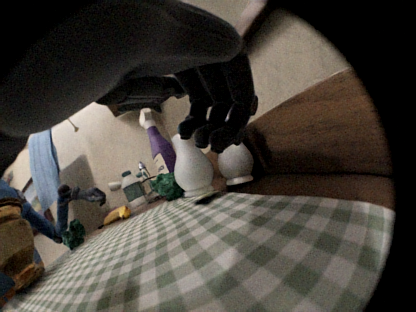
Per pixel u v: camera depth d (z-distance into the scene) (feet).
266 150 0.390
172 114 1.613
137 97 0.186
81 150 2.234
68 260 0.492
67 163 2.212
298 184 0.242
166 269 0.197
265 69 0.240
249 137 0.443
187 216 0.426
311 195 0.172
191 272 0.167
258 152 0.437
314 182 0.200
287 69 0.168
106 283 0.205
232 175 0.469
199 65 0.170
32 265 0.302
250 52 0.226
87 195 1.533
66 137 2.118
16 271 0.178
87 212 2.414
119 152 2.368
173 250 0.247
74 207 2.355
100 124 2.222
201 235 0.254
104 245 0.513
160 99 0.257
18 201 0.318
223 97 0.246
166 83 0.223
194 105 0.304
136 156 2.424
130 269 0.235
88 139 2.227
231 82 0.175
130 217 1.078
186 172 0.431
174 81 0.251
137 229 0.548
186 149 0.443
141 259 0.261
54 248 2.358
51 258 2.363
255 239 0.166
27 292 0.175
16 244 0.223
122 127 2.306
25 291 0.180
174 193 0.851
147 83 0.171
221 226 0.250
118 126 2.290
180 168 0.443
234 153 0.432
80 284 0.221
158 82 0.194
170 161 1.095
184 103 1.065
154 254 0.263
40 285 0.242
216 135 0.234
